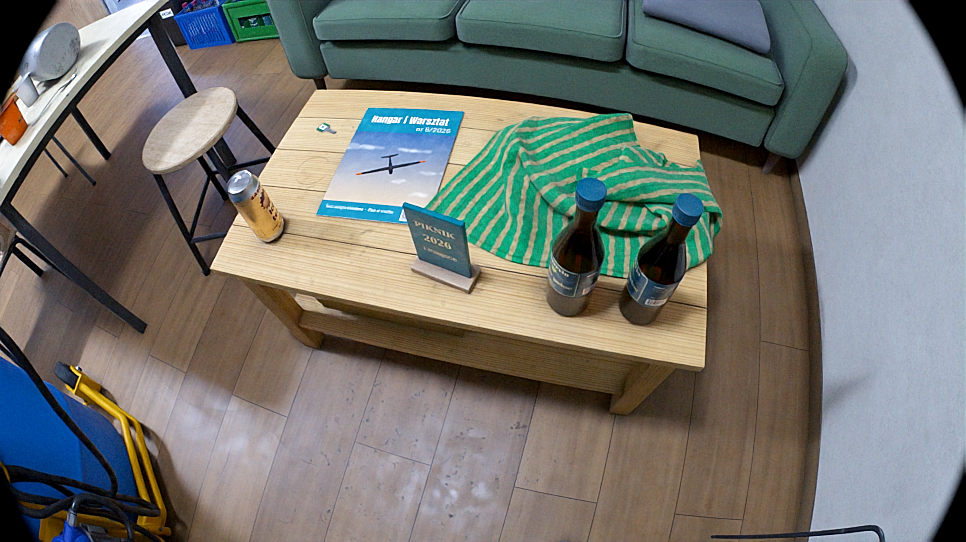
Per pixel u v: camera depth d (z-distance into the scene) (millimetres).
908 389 584
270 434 1039
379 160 844
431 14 1142
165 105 1773
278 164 869
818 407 933
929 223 574
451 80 1360
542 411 1044
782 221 1256
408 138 867
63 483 545
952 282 490
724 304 1139
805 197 1214
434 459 1004
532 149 775
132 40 845
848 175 937
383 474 991
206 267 1251
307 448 1022
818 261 1091
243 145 1535
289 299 959
